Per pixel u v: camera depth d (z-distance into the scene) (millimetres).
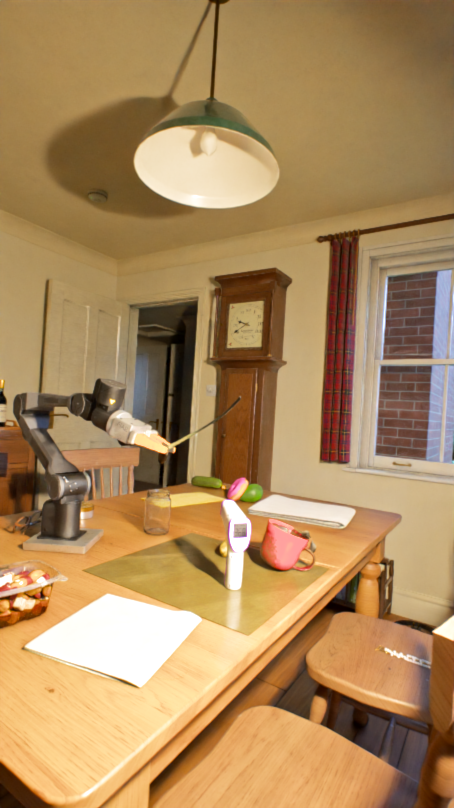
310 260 2826
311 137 1907
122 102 1760
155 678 546
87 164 2235
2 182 2477
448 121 1754
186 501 1579
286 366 2892
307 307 2825
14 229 3011
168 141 1282
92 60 1554
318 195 2404
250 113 1778
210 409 3221
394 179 2198
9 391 3052
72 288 3207
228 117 1065
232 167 1368
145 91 1691
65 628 642
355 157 2034
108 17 1377
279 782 757
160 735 459
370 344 2637
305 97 1670
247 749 826
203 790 731
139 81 1640
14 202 2721
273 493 1865
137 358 6322
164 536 1148
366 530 1339
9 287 3016
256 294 2773
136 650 597
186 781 747
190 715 504
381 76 1545
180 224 2895
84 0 1324
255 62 1518
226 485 1993
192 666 576
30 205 2749
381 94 1631
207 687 536
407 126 1798
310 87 1618
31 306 3162
